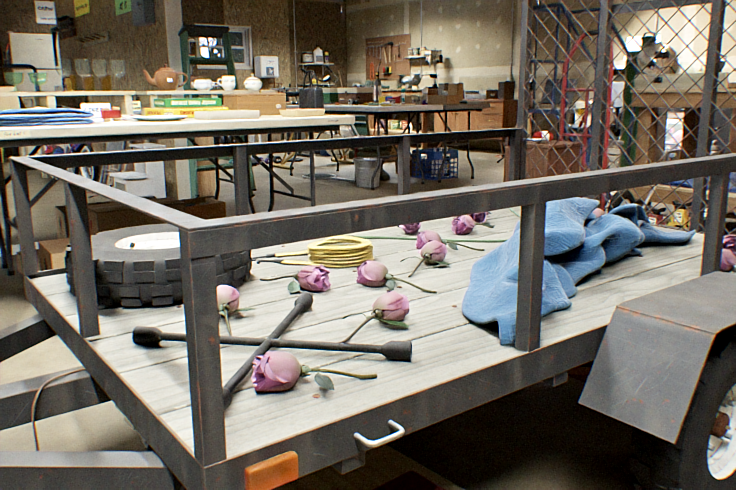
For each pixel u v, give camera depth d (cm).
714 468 133.4
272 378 98.8
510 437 169.3
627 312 122.9
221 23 1087.4
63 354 226.7
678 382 111.4
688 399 109.2
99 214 362.9
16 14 912.1
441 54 1042.2
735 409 138.2
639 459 124.9
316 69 1208.0
